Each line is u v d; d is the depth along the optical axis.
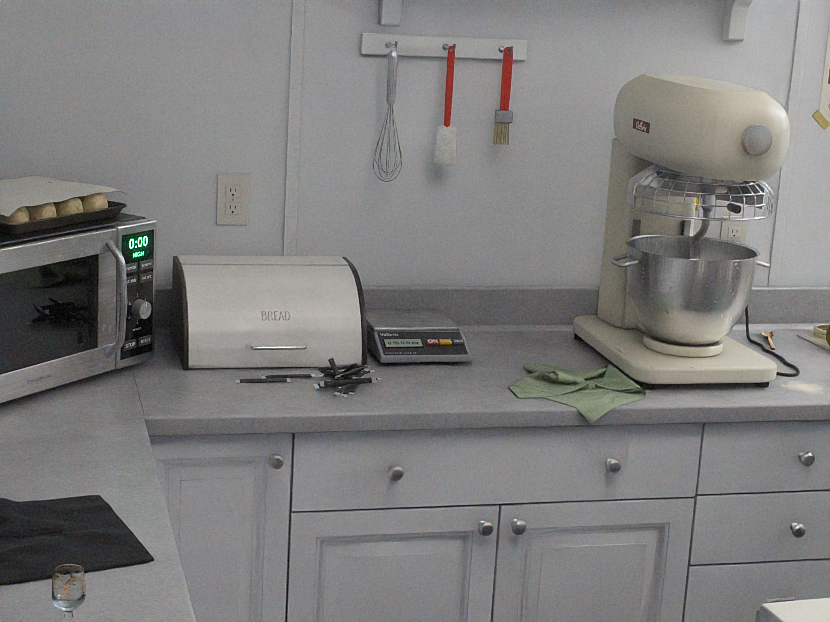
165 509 2.316
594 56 3.461
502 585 3.038
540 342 3.452
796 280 3.727
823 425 3.131
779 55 3.572
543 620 3.081
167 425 2.764
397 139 3.395
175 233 3.324
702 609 3.167
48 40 3.161
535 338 3.485
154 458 2.797
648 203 3.362
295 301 3.141
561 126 3.482
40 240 2.758
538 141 3.477
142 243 2.994
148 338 3.056
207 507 2.846
